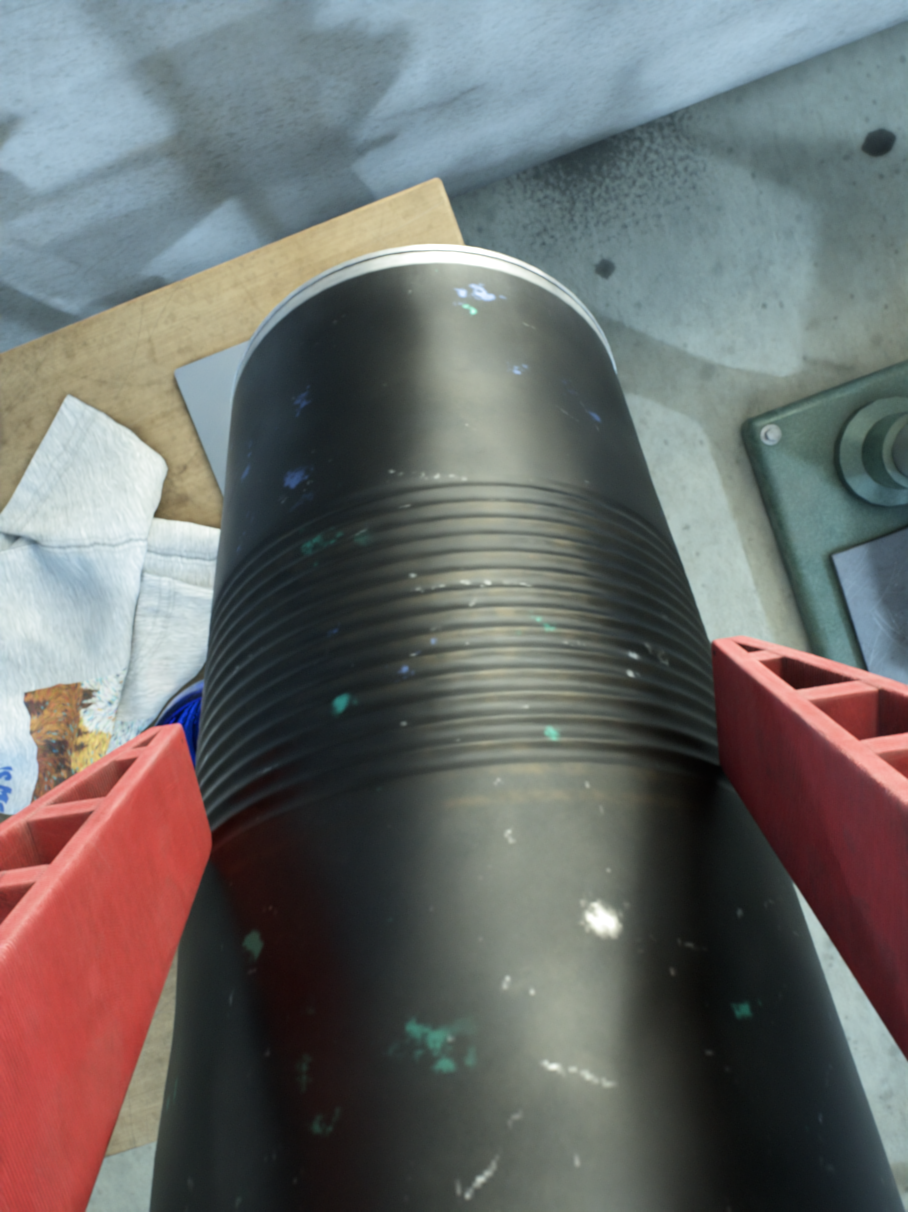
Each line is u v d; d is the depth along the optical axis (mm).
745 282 1237
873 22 1148
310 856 108
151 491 475
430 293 177
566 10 811
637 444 185
